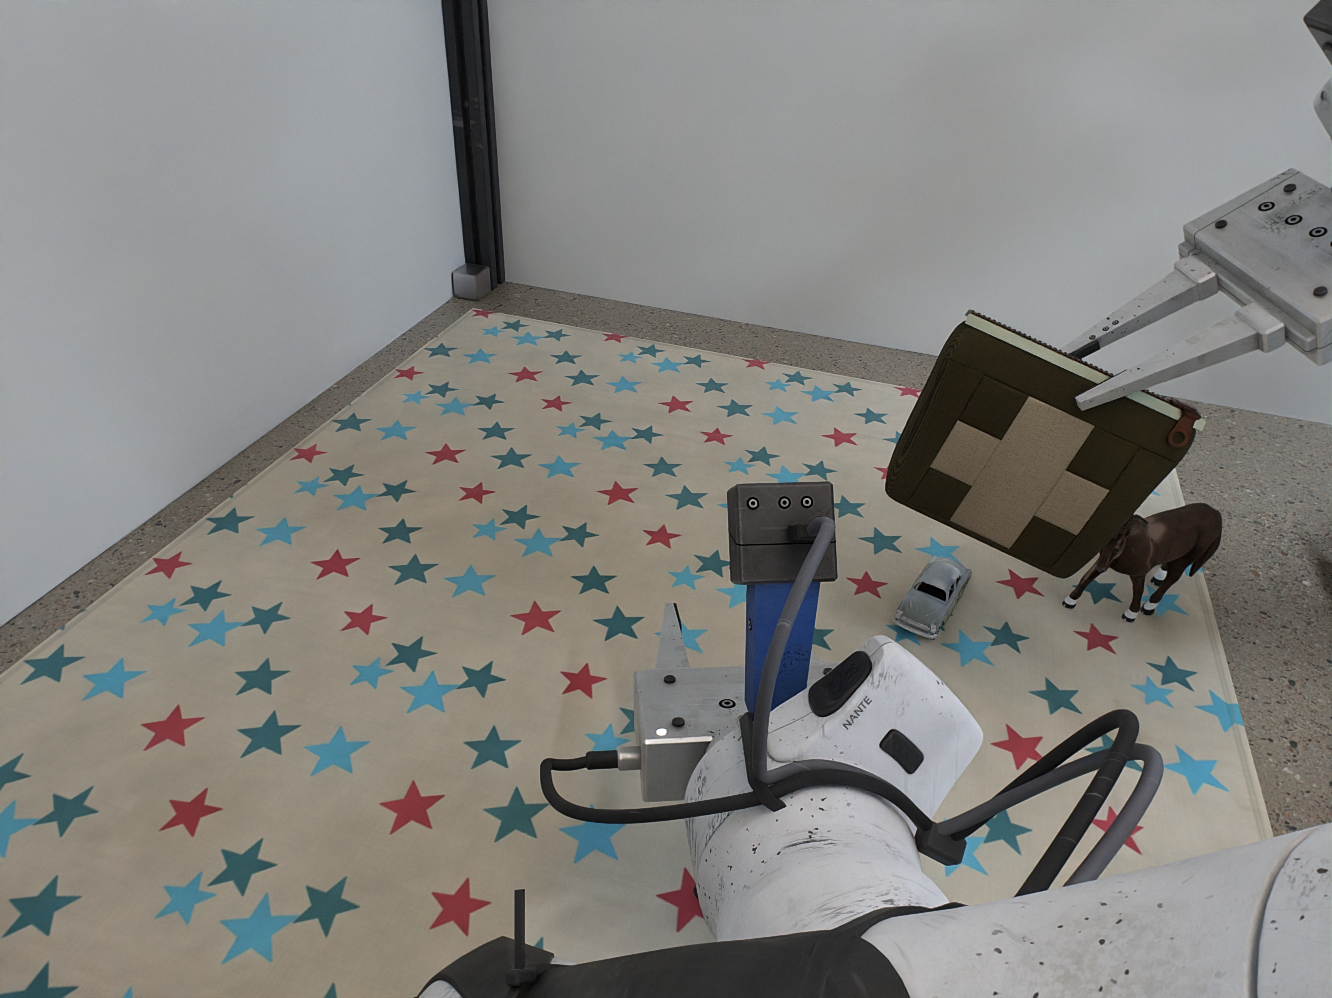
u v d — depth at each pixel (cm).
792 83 100.5
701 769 37.5
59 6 61.4
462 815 55.8
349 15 89.4
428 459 88.3
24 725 59.9
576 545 78.2
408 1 98.0
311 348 94.9
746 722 36.8
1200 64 88.0
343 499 82.2
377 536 78.0
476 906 51.0
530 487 85.1
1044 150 96.4
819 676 46.3
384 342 107.7
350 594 71.8
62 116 63.3
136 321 73.0
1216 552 81.7
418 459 88.2
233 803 55.8
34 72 60.8
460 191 116.3
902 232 105.7
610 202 115.0
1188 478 91.8
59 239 65.1
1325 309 45.9
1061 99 93.3
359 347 103.1
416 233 109.2
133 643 66.4
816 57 98.3
